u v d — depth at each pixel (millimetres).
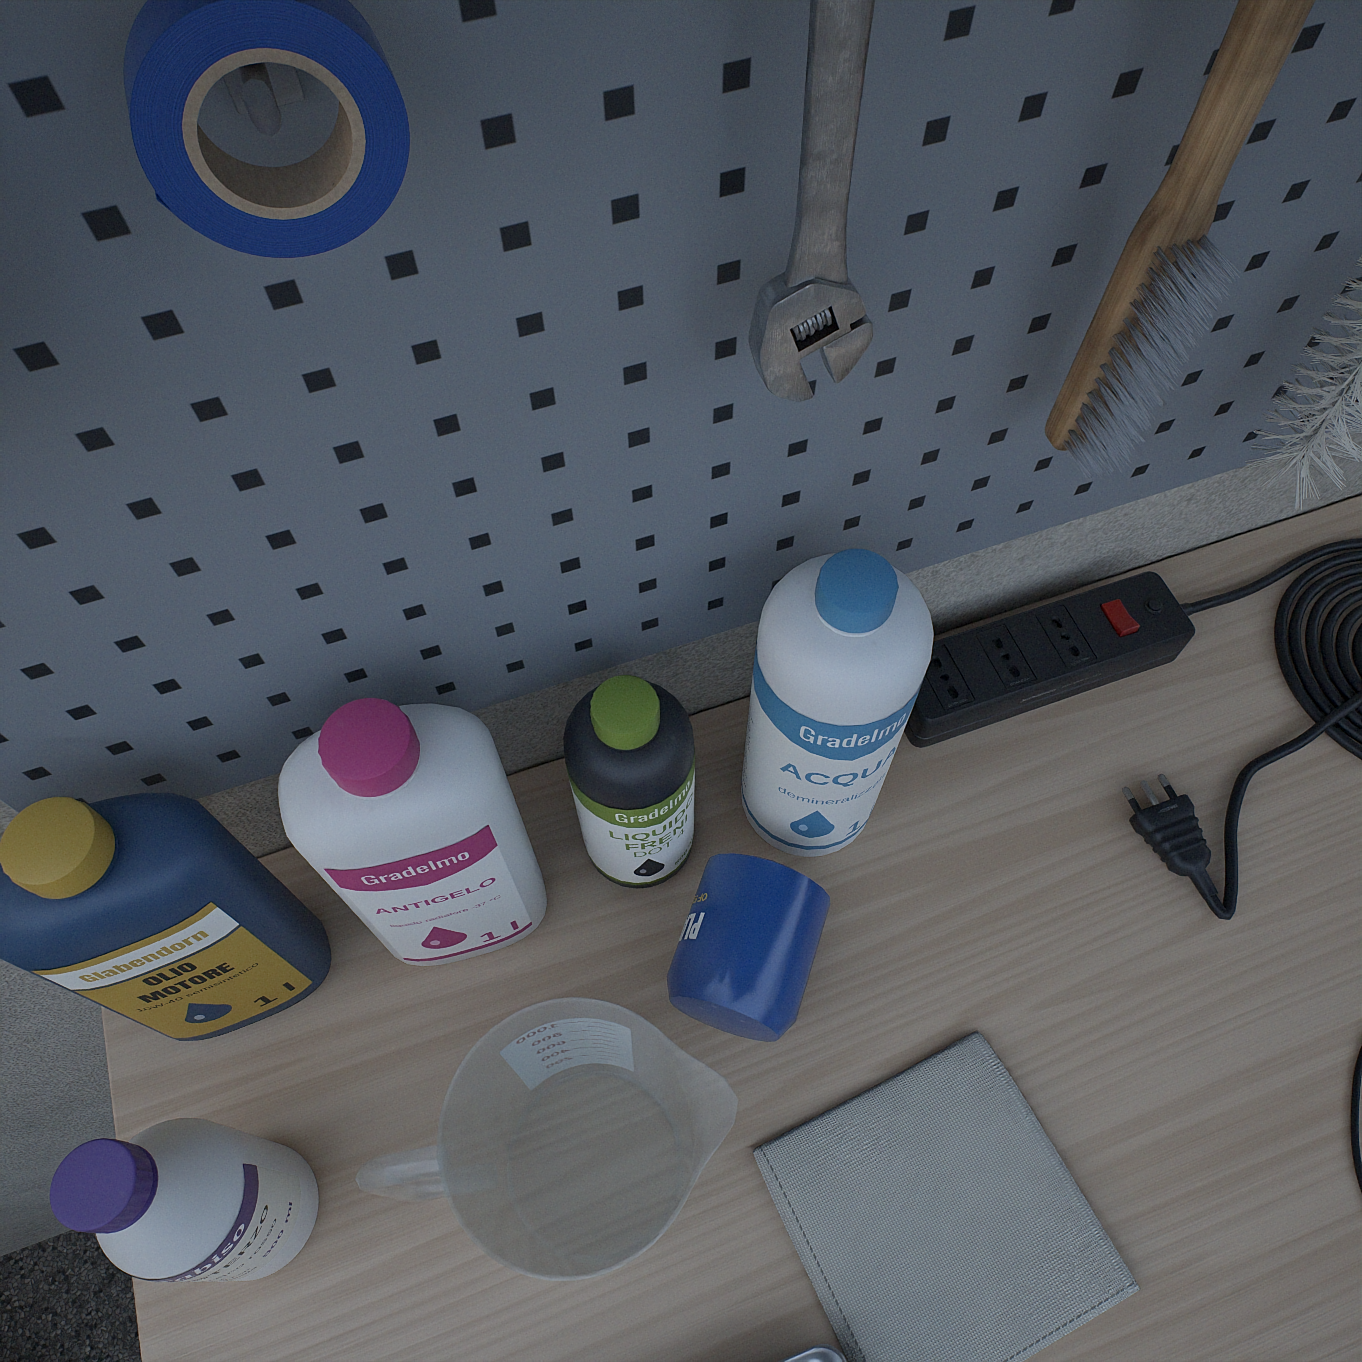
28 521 391
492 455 445
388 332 376
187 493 405
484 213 350
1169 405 596
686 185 368
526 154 338
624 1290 587
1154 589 745
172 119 249
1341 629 768
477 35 302
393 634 525
